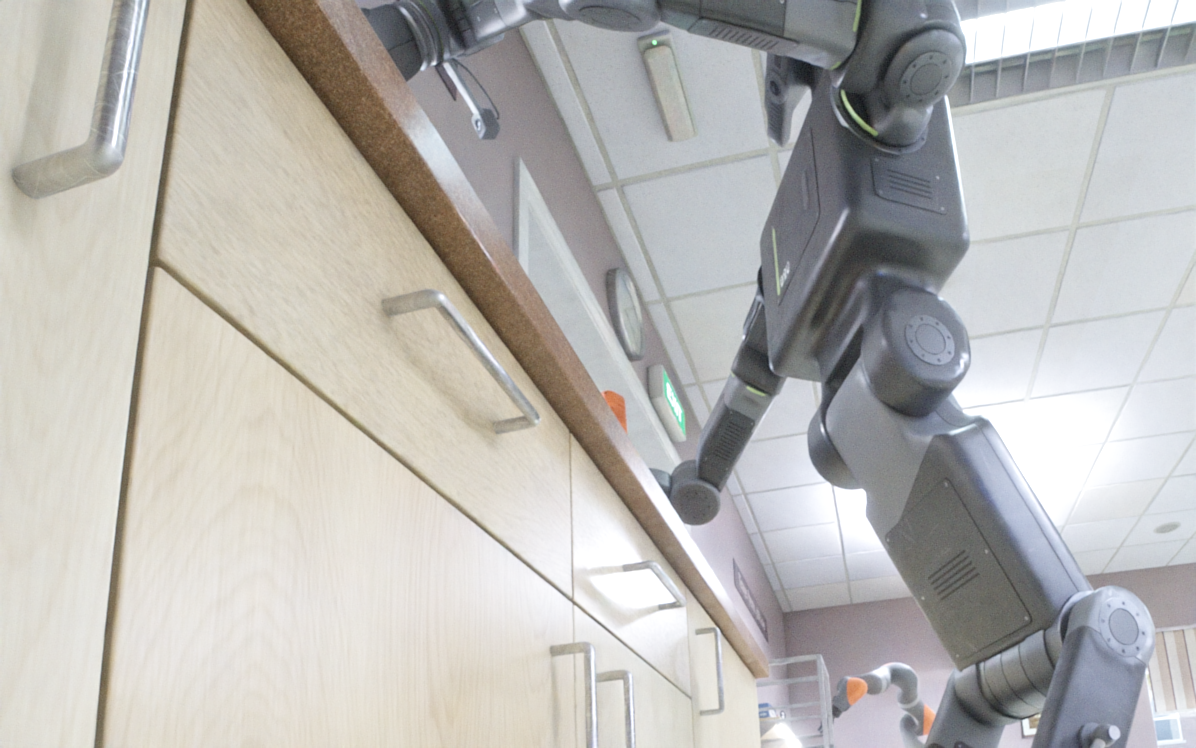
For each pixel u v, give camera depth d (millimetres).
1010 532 827
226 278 321
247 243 334
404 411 448
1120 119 2554
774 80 995
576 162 2560
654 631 933
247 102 339
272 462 340
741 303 3320
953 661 1003
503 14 725
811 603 7175
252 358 333
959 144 2620
